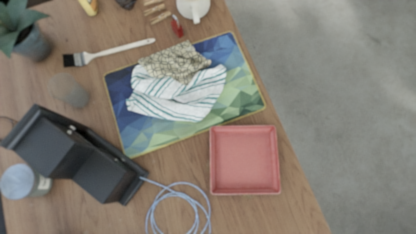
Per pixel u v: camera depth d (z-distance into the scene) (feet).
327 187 4.626
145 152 2.452
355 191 4.597
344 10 5.604
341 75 5.198
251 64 2.683
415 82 5.126
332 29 5.484
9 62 2.749
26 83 2.679
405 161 4.718
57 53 2.766
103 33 2.819
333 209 4.524
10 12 2.395
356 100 5.051
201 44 2.746
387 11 5.577
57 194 2.373
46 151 1.778
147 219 2.300
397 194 4.567
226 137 2.454
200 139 2.484
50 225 2.302
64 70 2.710
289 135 4.894
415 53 5.296
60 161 1.762
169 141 2.475
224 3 2.890
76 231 2.284
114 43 2.783
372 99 5.050
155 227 2.281
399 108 4.990
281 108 5.039
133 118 2.544
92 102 2.608
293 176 2.374
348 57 5.302
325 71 5.229
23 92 2.653
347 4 5.644
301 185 2.351
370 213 4.493
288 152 2.434
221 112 2.542
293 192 2.336
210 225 2.277
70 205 2.345
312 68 5.252
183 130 2.501
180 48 2.734
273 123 2.511
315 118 4.972
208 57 2.704
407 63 5.240
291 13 5.609
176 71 2.606
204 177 2.389
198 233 2.261
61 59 2.745
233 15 5.623
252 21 5.574
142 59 2.668
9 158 2.471
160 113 2.471
